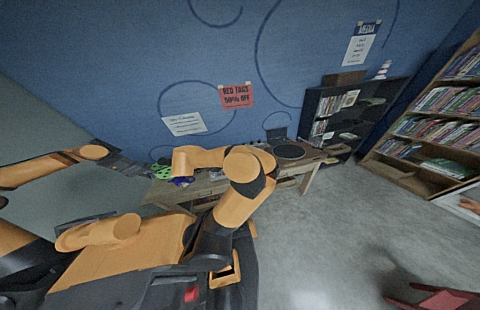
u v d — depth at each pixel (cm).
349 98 118.6
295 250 106.7
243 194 21.8
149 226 32.7
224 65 80.4
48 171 35.9
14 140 56.9
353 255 99.3
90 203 75.5
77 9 53.7
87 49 62.2
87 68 66.9
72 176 72.0
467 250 93.9
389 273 88.5
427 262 91.0
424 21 90.1
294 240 113.2
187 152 33.4
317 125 118.9
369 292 82.1
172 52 70.3
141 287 22.0
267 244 113.0
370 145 186.3
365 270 91.2
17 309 22.7
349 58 96.2
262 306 82.4
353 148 169.4
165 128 101.2
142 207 110.6
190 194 91.2
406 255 95.6
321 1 69.9
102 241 23.1
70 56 62.5
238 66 82.6
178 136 109.2
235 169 21.1
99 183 84.3
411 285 81.9
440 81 102.1
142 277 23.3
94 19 56.5
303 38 80.2
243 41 74.2
